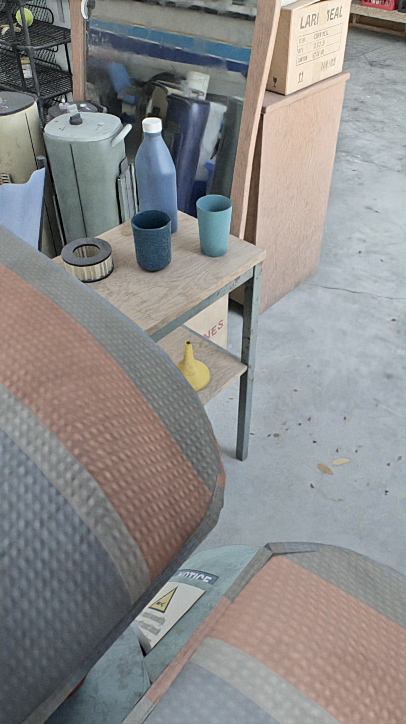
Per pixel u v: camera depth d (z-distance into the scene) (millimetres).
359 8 5074
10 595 125
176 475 166
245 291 1254
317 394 1889
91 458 136
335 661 132
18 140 1700
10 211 1258
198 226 1140
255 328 1328
